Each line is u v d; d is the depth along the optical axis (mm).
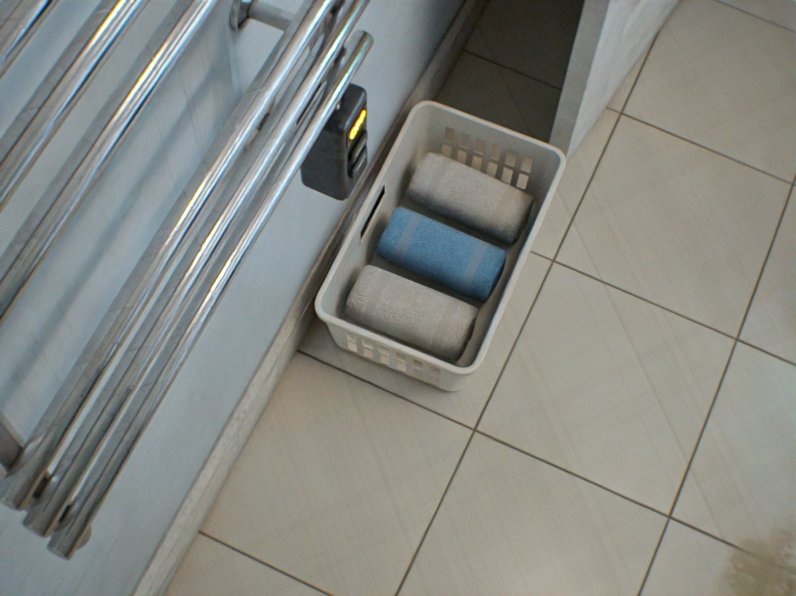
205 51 1047
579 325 1831
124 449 915
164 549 1574
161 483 1465
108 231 1012
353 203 1789
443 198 1831
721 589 1664
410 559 1675
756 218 1918
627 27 1778
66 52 607
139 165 1016
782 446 1755
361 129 1198
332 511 1702
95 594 1393
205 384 1471
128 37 897
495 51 2044
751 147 1975
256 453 1735
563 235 1897
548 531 1695
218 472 1652
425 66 1889
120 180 992
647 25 1921
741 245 1896
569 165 1951
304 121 1041
